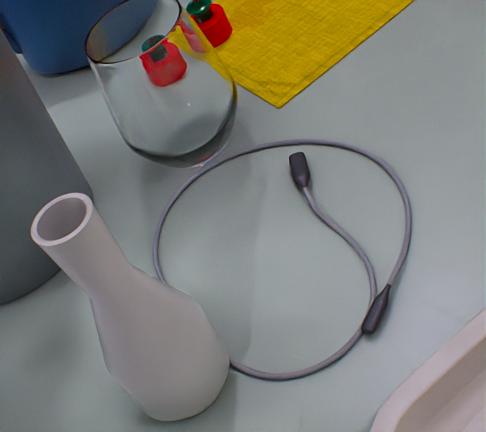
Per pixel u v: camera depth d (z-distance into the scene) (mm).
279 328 516
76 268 416
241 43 718
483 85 585
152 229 613
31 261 597
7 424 546
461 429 431
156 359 454
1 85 540
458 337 443
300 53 680
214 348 481
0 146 544
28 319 600
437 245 513
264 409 484
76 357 561
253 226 579
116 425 515
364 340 489
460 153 553
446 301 486
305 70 664
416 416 431
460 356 436
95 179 674
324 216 554
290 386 487
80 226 403
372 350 483
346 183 573
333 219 556
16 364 577
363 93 624
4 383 570
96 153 696
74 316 586
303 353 498
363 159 581
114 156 685
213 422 491
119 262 429
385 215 543
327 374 483
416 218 532
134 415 514
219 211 600
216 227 591
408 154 569
